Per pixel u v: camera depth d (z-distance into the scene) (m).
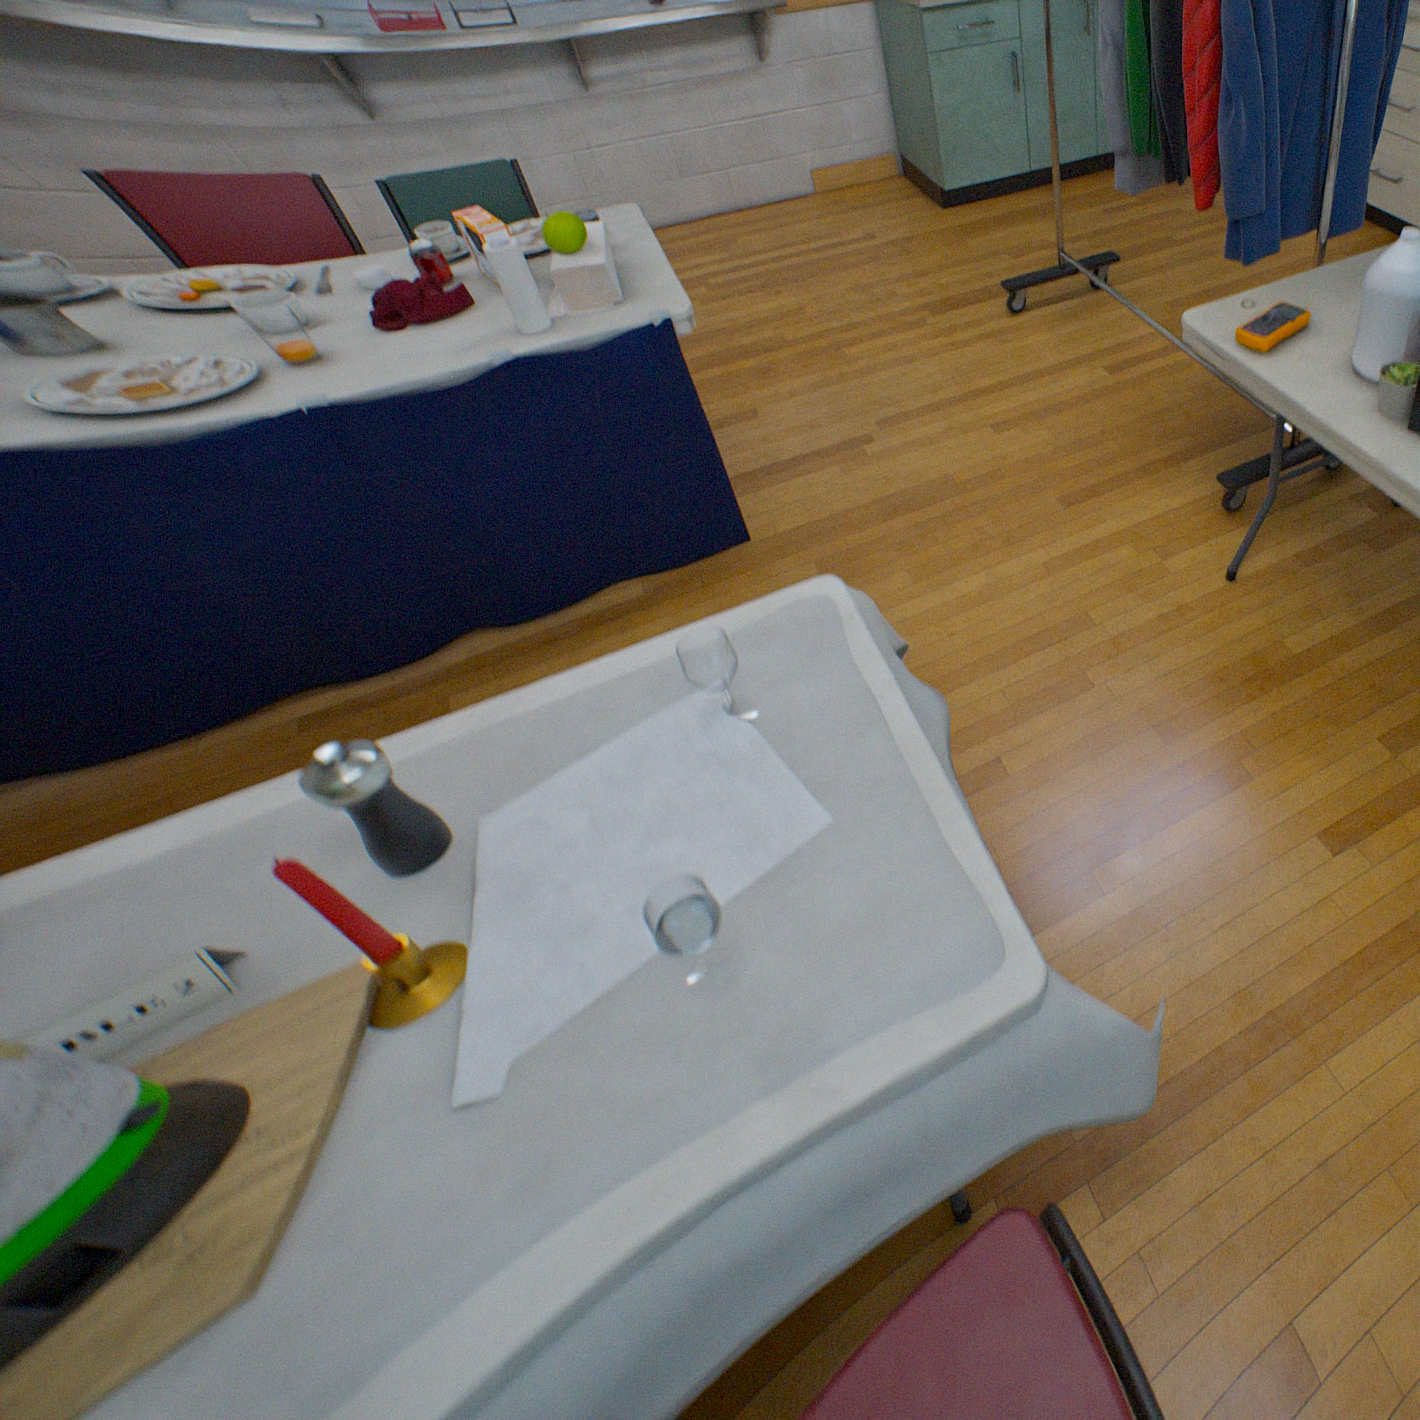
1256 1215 1.486
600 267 2.209
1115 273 3.994
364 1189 0.932
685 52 4.126
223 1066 1.005
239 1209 0.926
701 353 3.553
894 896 1.104
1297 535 2.698
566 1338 0.885
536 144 4.027
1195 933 1.830
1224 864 1.937
